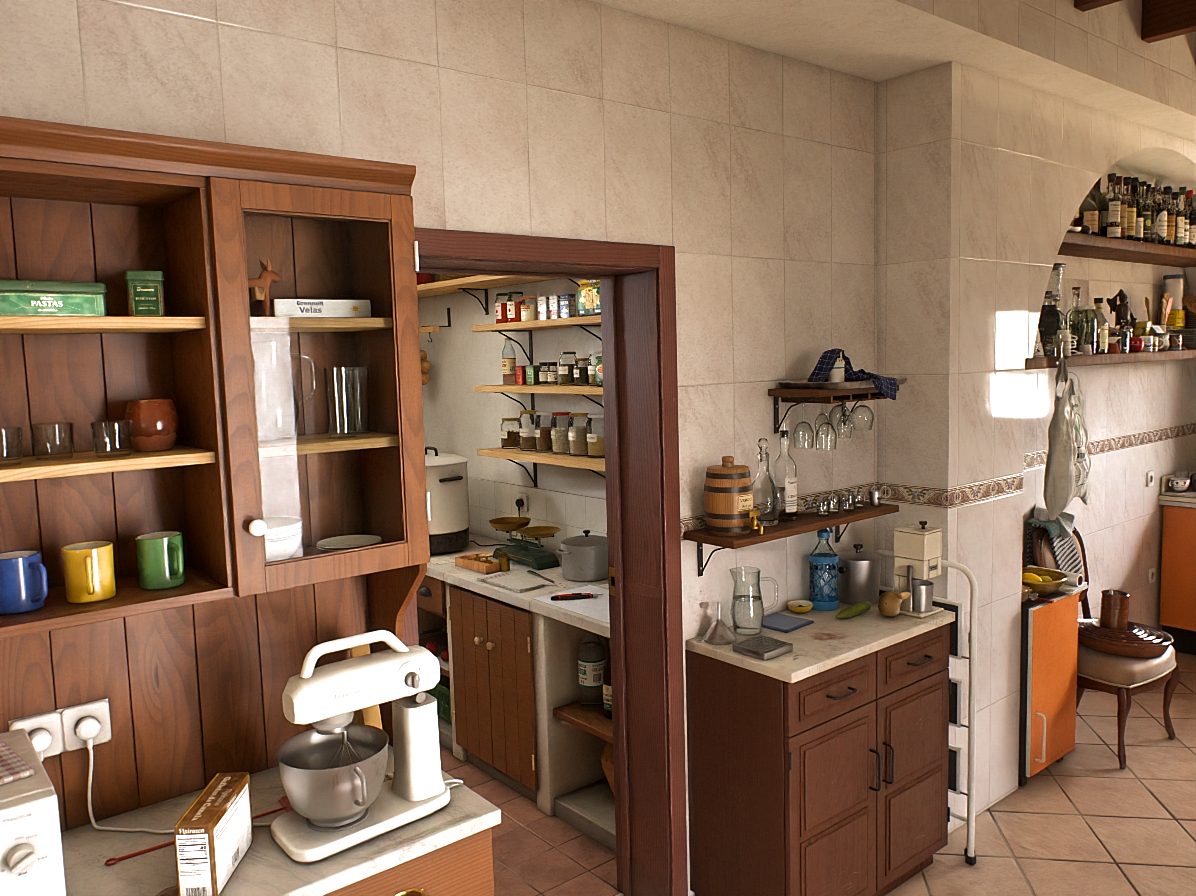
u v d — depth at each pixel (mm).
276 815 1808
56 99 1704
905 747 2915
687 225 2747
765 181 2955
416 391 1885
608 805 3507
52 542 1727
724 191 2839
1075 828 3378
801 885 2619
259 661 1989
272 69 1950
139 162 1543
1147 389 5018
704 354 2825
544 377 4104
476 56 2260
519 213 2366
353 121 2070
